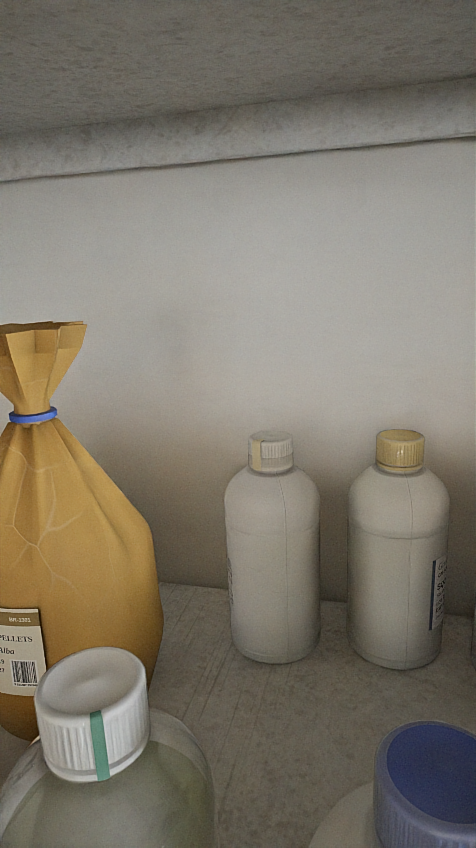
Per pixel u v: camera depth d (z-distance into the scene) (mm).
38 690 173
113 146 445
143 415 541
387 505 393
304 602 426
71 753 163
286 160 447
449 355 454
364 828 153
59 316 536
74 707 166
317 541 428
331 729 373
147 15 262
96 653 190
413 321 454
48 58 308
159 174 476
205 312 497
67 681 177
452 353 453
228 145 423
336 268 459
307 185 448
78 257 515
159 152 437
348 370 478
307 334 479
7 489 346
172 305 504
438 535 399
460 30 294
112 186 489
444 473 481
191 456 539
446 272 438
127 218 493
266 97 396
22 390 339
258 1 253
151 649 388
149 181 479
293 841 301
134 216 491
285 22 276
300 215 455
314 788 331
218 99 396
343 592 536
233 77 352
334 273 460
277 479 410
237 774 343
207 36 288
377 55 325
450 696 397
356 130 398
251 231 468
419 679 414
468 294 438
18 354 321
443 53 326
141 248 497
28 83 347
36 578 329
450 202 425
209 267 486
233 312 491
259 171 454
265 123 412
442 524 400
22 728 367
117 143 444
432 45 313
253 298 483
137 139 439
